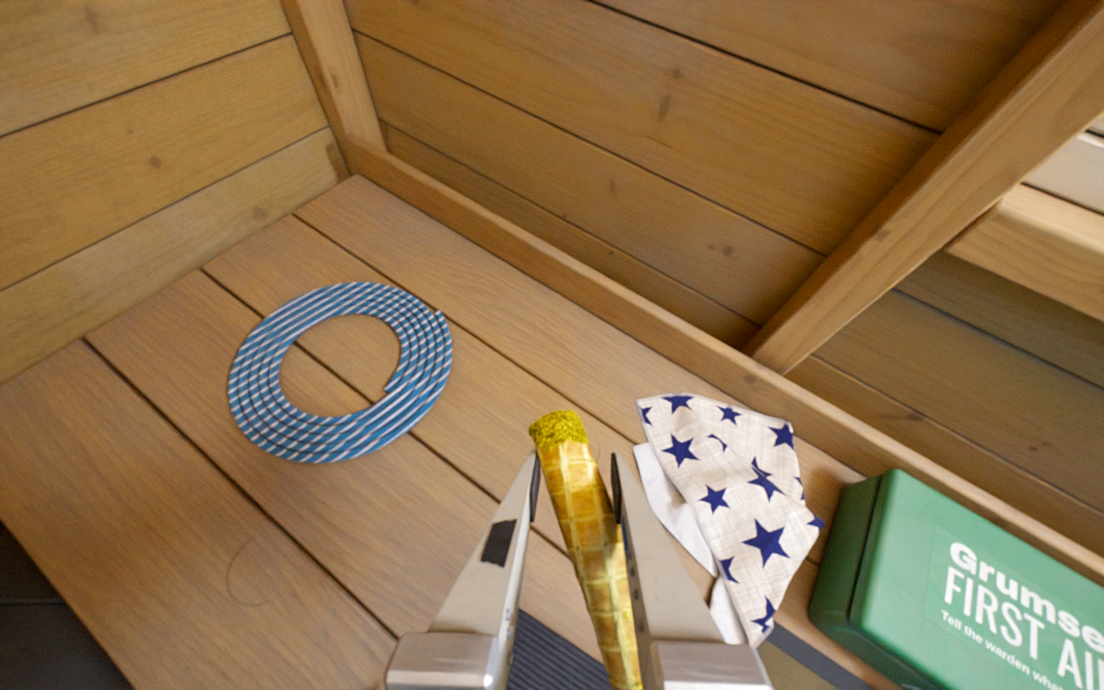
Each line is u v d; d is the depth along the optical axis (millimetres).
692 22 367
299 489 442
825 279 390
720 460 483
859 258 356
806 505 479
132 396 479
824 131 366
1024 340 389
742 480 459
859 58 321
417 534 429
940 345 438
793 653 399
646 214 542
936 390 477
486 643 99
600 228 608
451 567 416
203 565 399
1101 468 430
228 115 586
